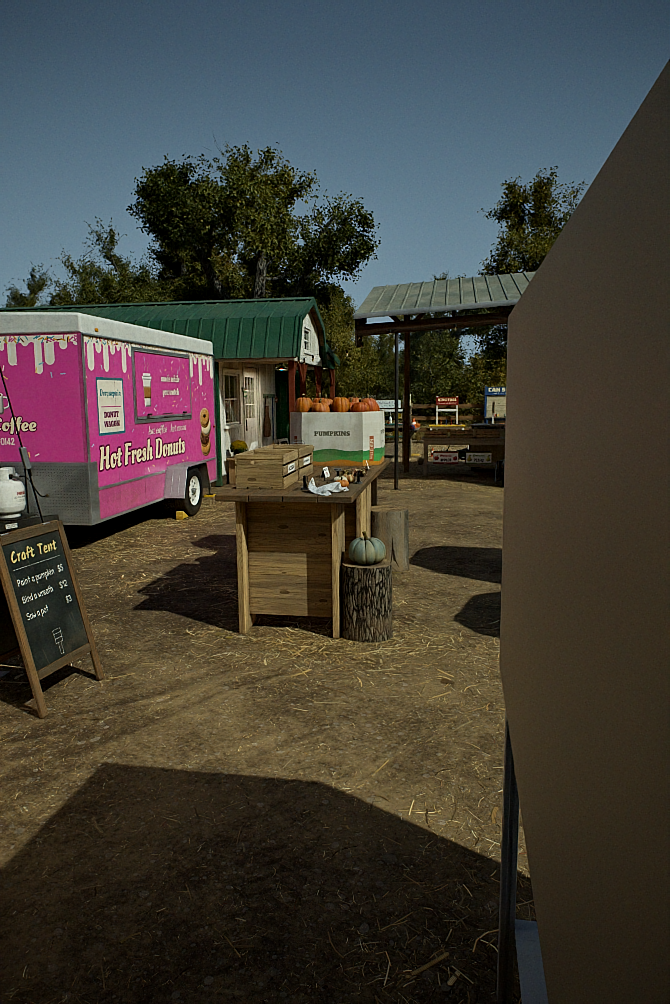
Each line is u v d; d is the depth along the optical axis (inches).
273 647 164.06
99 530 311.46
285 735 121.26
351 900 81.14
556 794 26.81
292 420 235.30
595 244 20.74
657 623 13.80
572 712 23.56
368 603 165.71
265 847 90.95
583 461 22.29
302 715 128.85
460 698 135.42
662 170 13.84
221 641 168.39
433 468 562.35
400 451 736.54
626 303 16.77
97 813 98.65
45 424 262.20
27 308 506.57
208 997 67.93
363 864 87.44
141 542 284.76
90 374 261.95
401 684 142.31
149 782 106.64
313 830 94.47
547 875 28.83
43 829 94.97
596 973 18.77
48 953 73.44
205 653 160.56
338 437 229.46
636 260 15.85
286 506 171.44
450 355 1036.66
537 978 58.97
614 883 16.96
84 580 225.92
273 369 590.88
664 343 13.61
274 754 114.81
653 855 13.73
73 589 143.31
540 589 33.15
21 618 127.83
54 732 122.86
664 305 13.63
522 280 473.09
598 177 20.37
